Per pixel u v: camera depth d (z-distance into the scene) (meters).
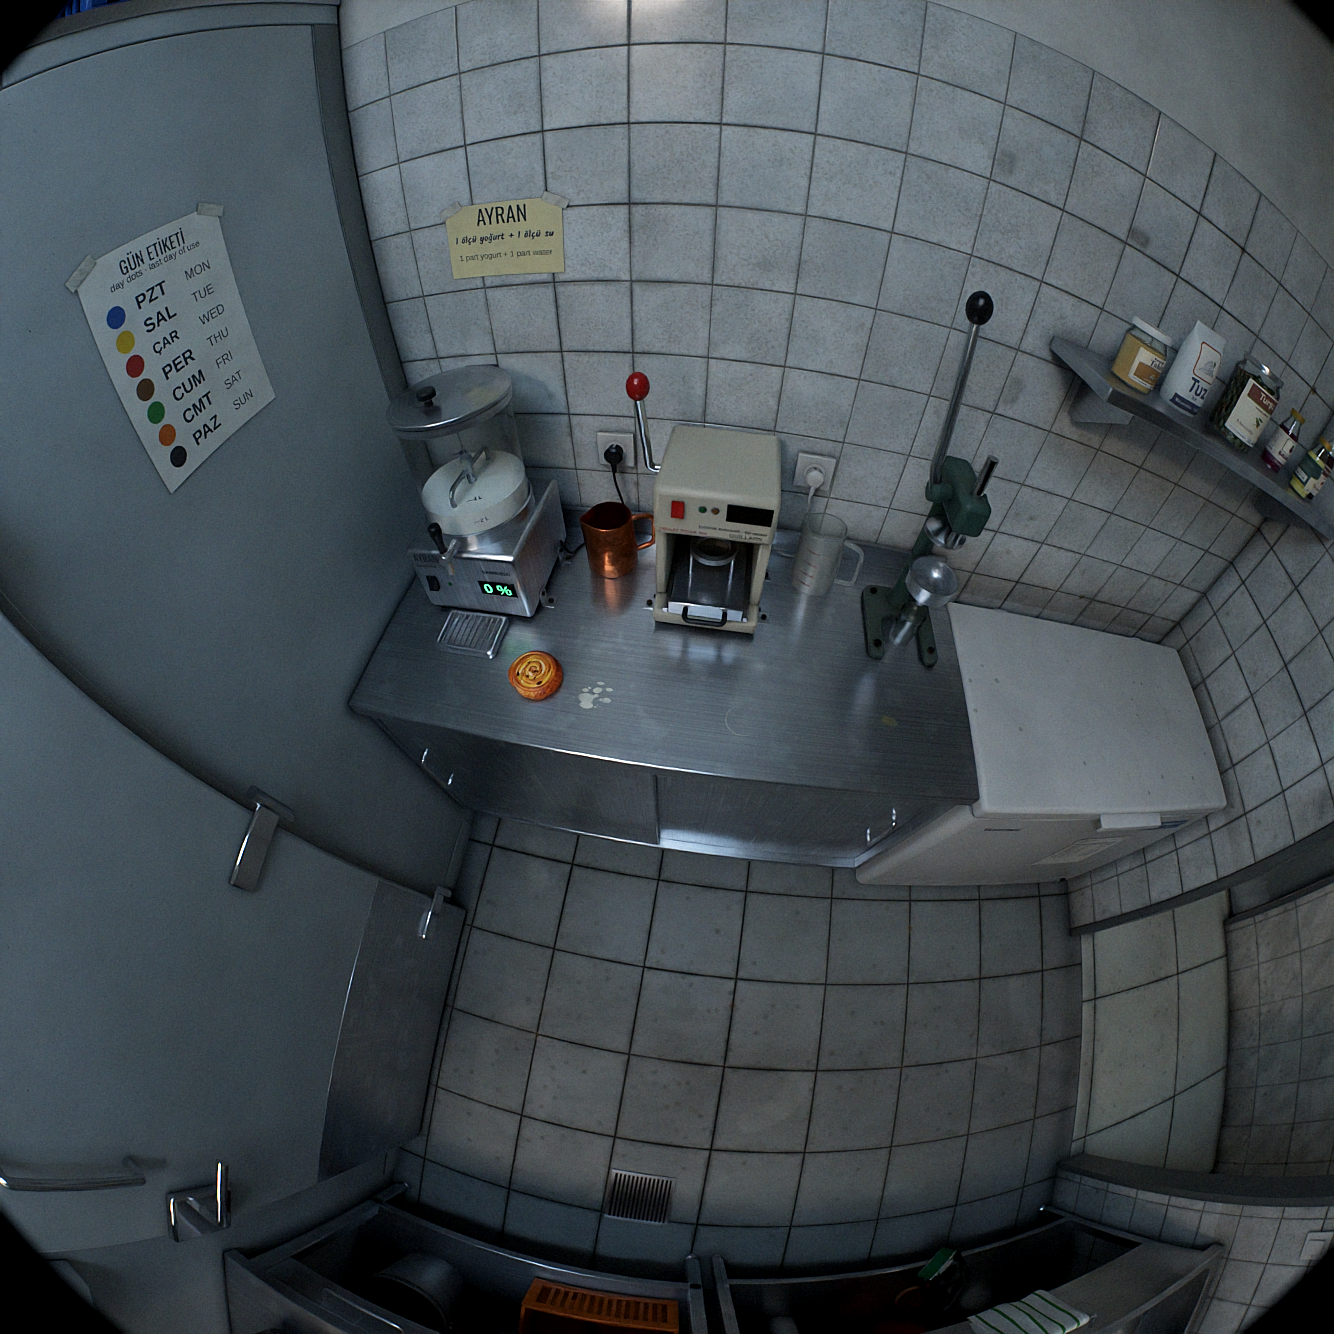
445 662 1.009
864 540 1.178
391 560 1.052
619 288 0.775
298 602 0.763
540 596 1.078
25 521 0.208
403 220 0.648
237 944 0.508
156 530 0.426
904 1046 1.204
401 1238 0.580
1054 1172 0.774
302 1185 0.424
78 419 0.252
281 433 0.636
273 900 0.614
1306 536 0.581
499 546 0.939
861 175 0.542
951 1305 0.423
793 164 0.550
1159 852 1.048
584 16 0.349
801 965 1.397
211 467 0.505
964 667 1.061
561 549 1.168
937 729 0.942
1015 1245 0.531
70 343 0.199
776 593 1.144
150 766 0.393
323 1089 0.617
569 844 1.628
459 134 0.518
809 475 1.010
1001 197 0.498
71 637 0.300
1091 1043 1.077
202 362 0.425
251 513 0.611
